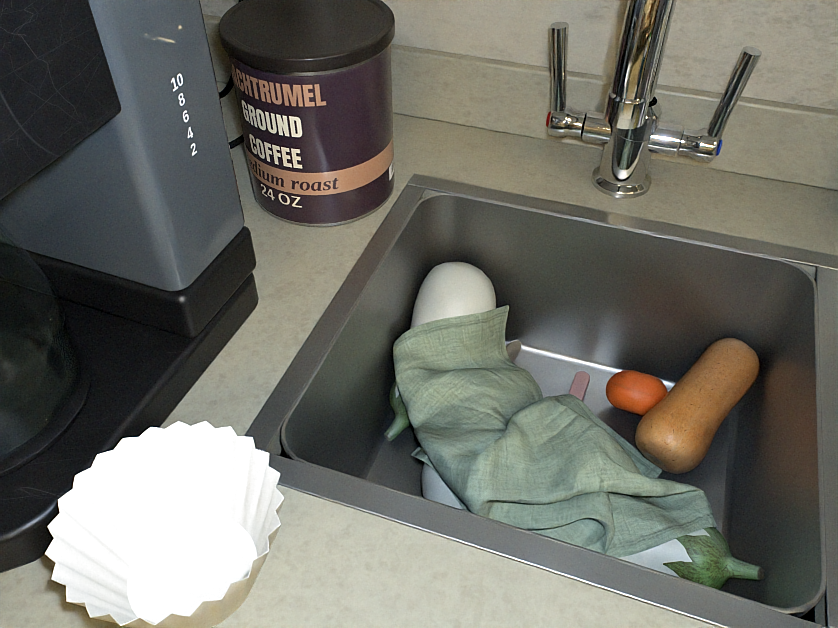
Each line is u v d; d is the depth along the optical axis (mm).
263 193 648
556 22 627
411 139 753
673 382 723
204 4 810
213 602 350
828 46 632
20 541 406
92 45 352
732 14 640
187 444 426
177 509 443
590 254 669
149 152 409
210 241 486
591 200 677
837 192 683
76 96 350
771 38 642
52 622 404
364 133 604
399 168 715
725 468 657
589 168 714
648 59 437
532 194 684
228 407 508
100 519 406
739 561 512
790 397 563
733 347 647
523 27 708
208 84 441
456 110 761
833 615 402
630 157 656
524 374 687
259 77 562
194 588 416
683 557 514
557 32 619
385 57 588
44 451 438
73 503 392
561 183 696
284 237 640
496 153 733
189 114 432
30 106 328
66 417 452
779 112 655
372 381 640
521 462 557
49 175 441
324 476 465
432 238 706
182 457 430
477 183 697
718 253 627
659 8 420
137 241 451
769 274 623
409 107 777
